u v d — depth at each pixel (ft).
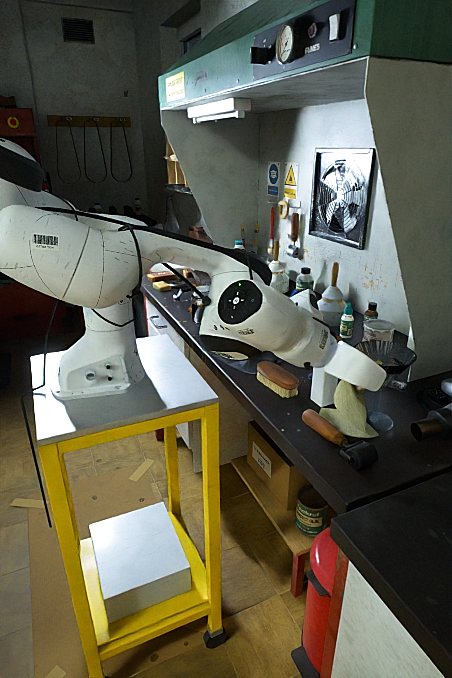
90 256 1.848
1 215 1.761
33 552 5.457
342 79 3.075
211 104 4.629
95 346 3.210
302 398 3.255
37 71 11.131
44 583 5.068
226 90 3.831
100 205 12.952
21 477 6.720
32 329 11.597
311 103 4.778
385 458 2.627
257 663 4.292
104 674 3.928
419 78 2.484
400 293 4.313
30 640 4.495
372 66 2.336
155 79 10.782
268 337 2.020
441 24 2.407
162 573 4.018
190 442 5.607
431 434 2.705
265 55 3.129
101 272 1.875
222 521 5.925
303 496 4.816
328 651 3.039
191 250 2.186
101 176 12.670
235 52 3.573
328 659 3.060
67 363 3.218
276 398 3.256
